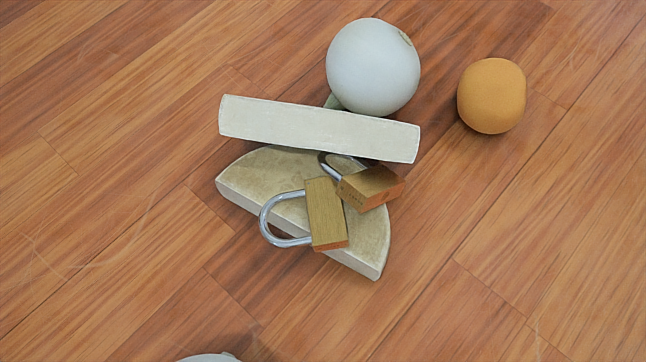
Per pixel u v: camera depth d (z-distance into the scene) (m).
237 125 0.299
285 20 0.422
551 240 0.324
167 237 0.329
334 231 0.283
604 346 0.292
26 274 0.319
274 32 0.415
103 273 0.318
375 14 0.423
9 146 0.365
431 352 0.292
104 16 0.427
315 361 0.291
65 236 0.331
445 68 0.394
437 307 0.305
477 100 0.324
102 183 0.349
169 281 0.315
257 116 0.297
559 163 0.352
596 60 0.396
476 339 0.295
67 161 0.359
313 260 0.320
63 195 0.345
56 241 0.329
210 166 0.355
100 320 0.304
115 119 0.375
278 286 0.313
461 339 0.296
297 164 0.323
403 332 0.298
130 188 0.347
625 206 0.335
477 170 0.350
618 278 0.312
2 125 0.375
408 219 0.333
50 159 0.360
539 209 0.335
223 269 0.318
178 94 0.386
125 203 0.342
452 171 0.350
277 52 0.405
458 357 0.291
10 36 0.418
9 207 0.342
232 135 0.300
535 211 0.334
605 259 0.318
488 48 0.403
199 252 0.324
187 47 0.409
